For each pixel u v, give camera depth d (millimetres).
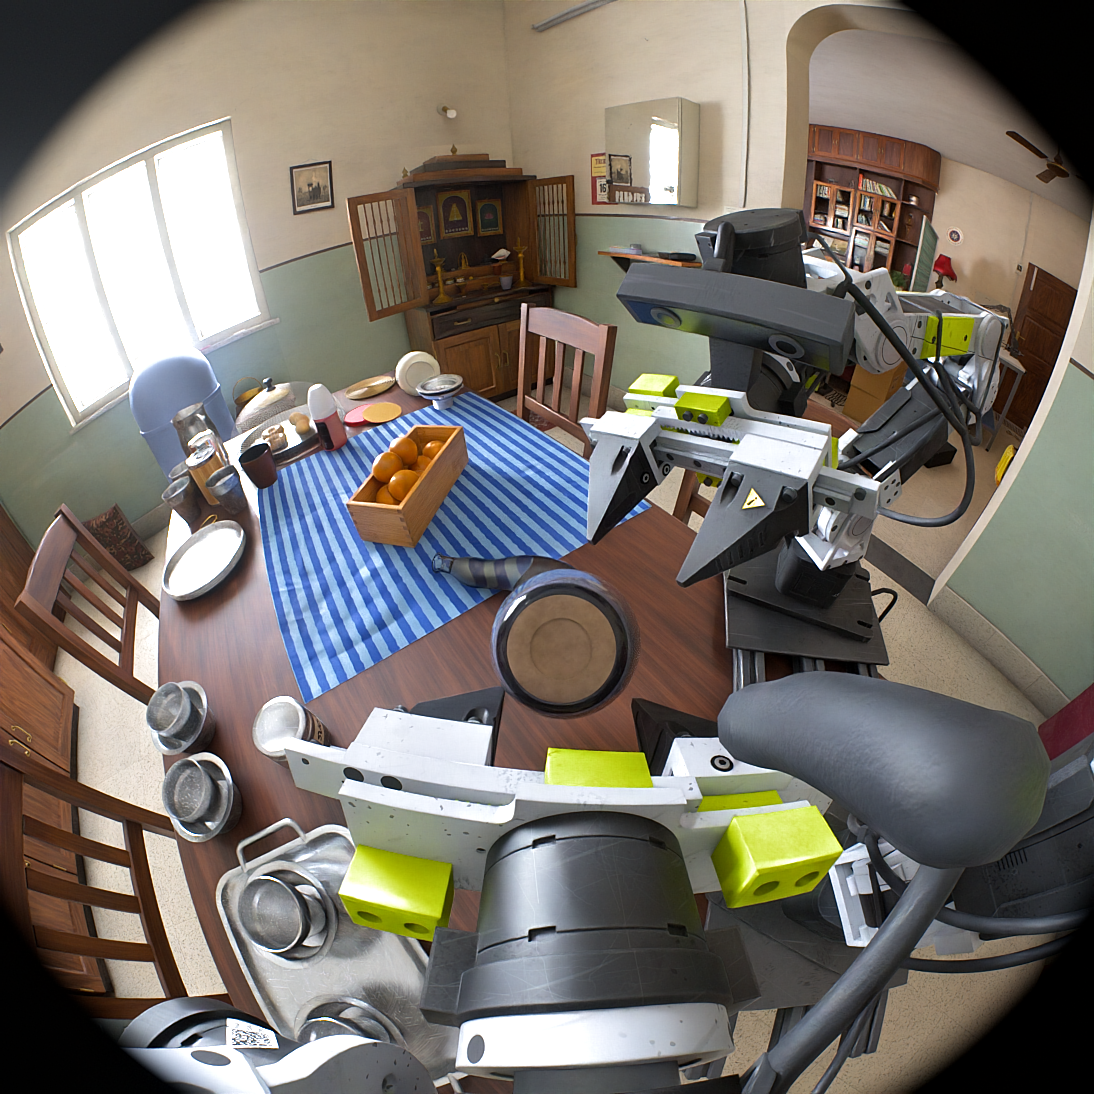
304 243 1654
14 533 1069
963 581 1142
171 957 245
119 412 1441
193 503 696
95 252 884
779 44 568
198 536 645
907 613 1324
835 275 192
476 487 718
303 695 440
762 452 181
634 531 624
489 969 53
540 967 50
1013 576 926
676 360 1966
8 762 184
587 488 702
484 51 1299
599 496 242
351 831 96
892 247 3230
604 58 1075
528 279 2386
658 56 918
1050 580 774
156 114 597
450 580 568
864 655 402
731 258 181
